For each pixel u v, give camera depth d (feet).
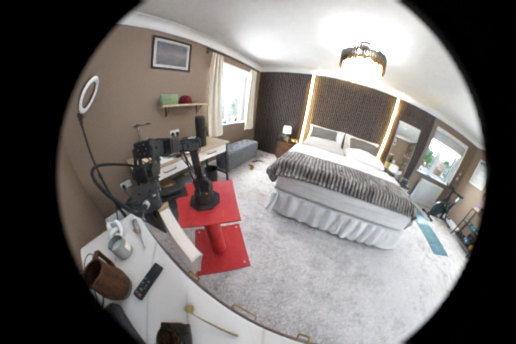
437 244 3.352
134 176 0.565
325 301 2.404
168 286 0.934
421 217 5.600
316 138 7.666
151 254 1.188
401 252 3.546
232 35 3.775
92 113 1.462
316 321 1.922
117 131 2.479
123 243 0.947
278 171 4.596
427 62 1.588
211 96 5.606
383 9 0.927
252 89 8.383
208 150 4.966
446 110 3.113
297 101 8.896
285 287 2.806
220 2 1.682
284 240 4.290
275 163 4.919
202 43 3.805
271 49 5.185
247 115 9.421
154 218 0.674
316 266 3.434
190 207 2.235
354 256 3.710
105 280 0.395
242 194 6.284
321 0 1.436
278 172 4.583
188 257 0.569
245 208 5.473
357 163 6.016
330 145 7.117
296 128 9.895
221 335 0.648
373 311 1.846
